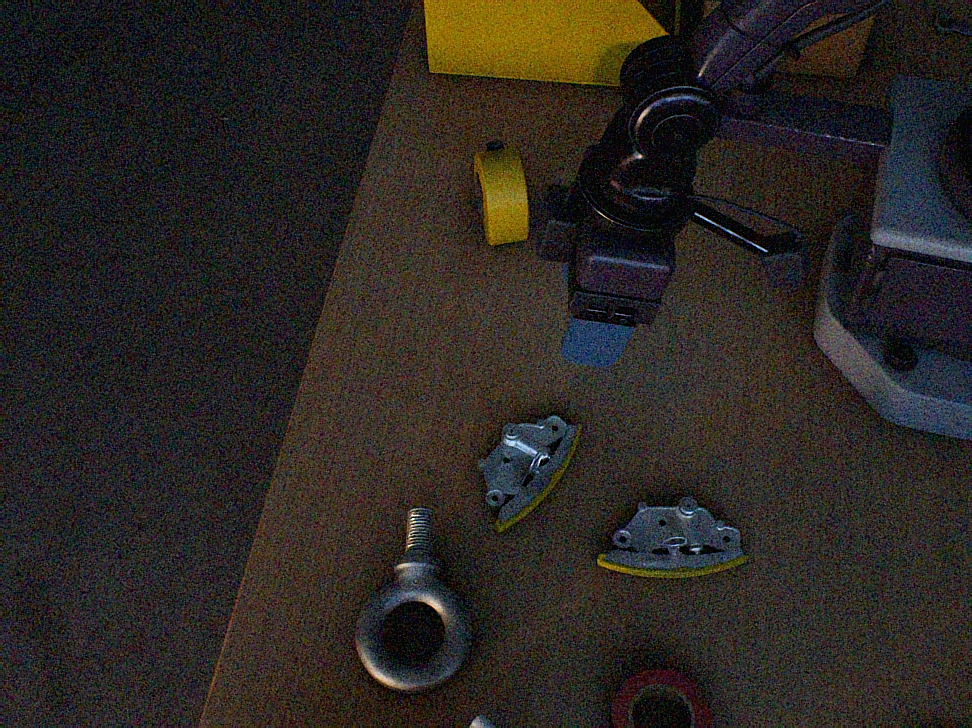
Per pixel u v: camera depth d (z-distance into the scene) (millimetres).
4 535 1854
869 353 928
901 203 843
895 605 861
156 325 2075
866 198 938
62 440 1949
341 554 895
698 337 997
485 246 1059
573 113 1149
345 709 829
